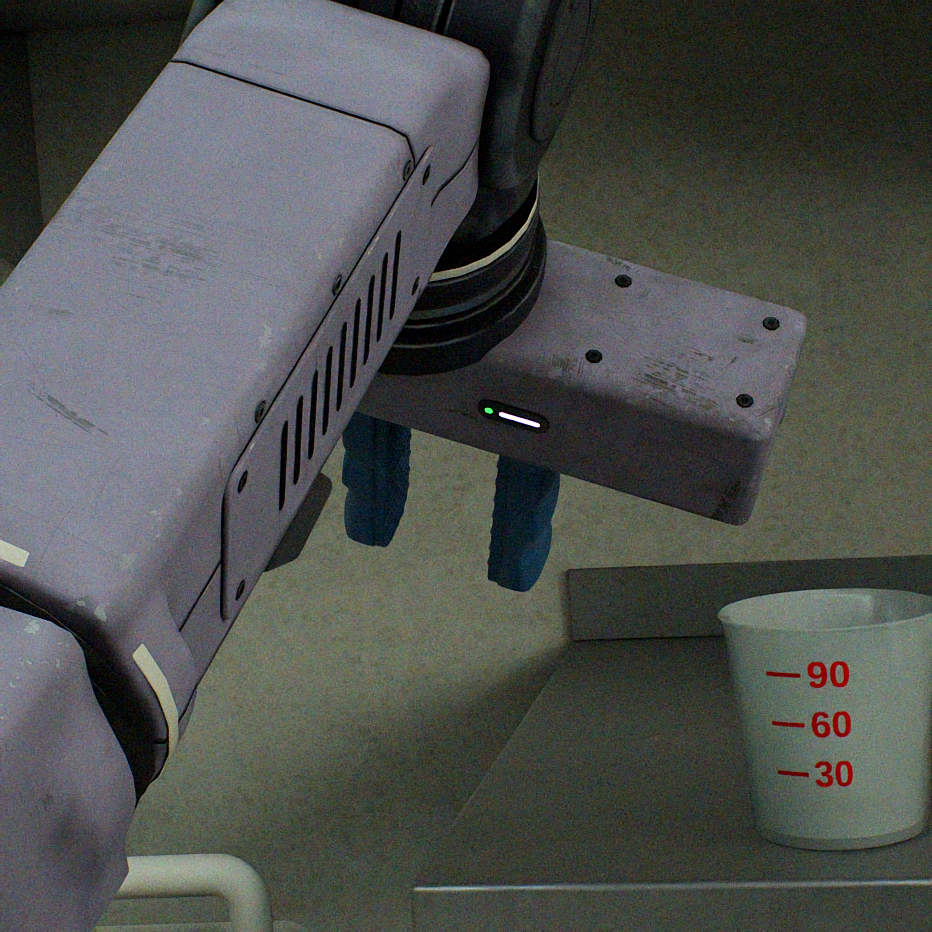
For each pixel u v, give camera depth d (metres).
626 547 1.144
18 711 0.359
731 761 0.893
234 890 0.993
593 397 0.598
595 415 0.604
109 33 1.158
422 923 0.763
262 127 0.461
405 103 0.470
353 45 0.482
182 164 0.452
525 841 0.804
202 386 0.416
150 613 0.395
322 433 0.469
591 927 0.753
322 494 0.577
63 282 0.430
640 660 1.092
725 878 0.746
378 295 0.475
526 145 0.531
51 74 1.166
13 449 0.403
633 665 1.082
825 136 1.104
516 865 0.776
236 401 0.416
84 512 0.395
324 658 1.178
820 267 1.111
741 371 0.599
